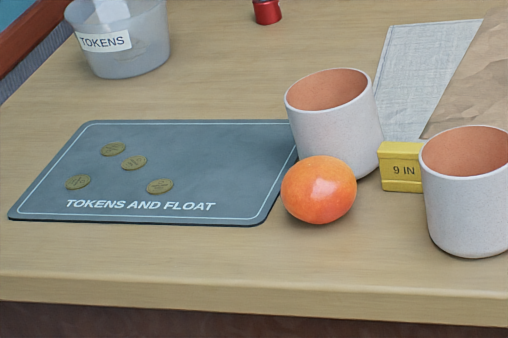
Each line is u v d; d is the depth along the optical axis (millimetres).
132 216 1043
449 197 882
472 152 947
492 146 937
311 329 961
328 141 1007
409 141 1083
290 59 1281
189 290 954
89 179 1110
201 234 1005
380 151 998
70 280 986
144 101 1248
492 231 892
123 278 969
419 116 1121
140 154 1140
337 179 965
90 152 1160
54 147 1189
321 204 958
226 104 1211
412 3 1360
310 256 951
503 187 879
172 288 958
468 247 899
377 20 1334
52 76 1342
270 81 1241
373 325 941
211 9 1442
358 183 1036
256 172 1075
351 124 1003
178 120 1190
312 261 944
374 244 951
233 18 1406
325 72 1062
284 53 1297
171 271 963
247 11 1418
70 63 1366
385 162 1002
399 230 963
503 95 1127
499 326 886
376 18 1339
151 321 1007
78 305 1022
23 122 1250
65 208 1073
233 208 1027
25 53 1446
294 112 1008
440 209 895
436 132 1085
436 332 926
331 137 1005
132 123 1201
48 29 1497
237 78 1260
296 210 967
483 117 1096
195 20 1419
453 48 1238
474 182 869
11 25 1423
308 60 1271
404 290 895
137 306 980
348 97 1072
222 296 947
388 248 943
